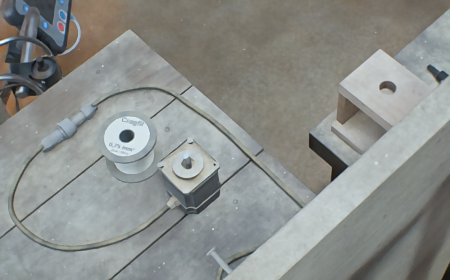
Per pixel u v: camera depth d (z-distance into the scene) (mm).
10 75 1457
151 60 1116
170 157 953
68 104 1089
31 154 1033
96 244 972
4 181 1036
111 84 1101
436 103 437
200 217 988
